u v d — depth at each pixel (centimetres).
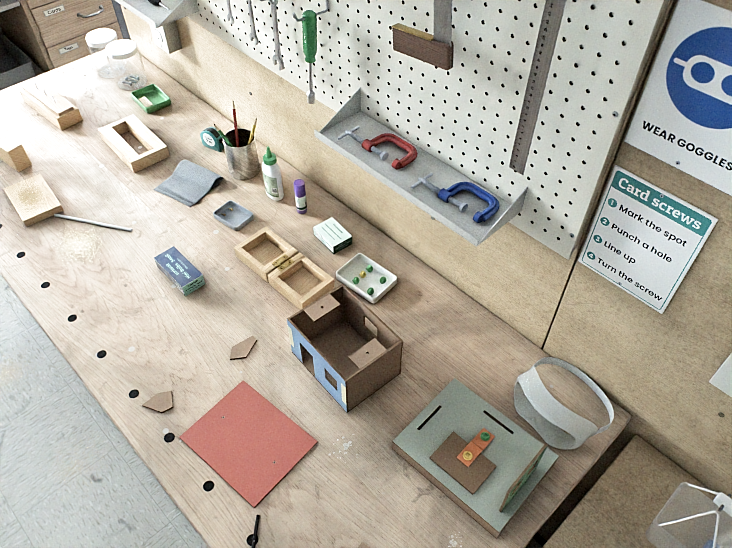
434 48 89.2
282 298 130.1
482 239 96.3
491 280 122.6
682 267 87.8
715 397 96.5
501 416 109.3
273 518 100.7
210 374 118.2
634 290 96.5
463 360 120.3
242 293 130.9
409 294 130.9
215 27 143.1
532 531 99.5
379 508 101.8
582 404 114.2
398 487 104.1
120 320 126.3
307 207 148.0
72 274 134.3
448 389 112.7
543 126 88.9
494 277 121.4
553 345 119.2
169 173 155.8
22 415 196.4
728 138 73.4
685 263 87.0
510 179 99.5
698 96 73.3
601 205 92.4
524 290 116.8
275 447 108.2
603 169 87.5
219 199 149.7
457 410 110.0
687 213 82.6
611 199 90.5
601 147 83.7
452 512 101.4
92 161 158.8
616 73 76.4
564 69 81.4
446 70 97.0
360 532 99.3
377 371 110.8
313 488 103.9
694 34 70.0
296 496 103.1
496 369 119.0
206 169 154.2
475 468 102.7
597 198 92.7
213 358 120.5
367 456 107.6
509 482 101.6
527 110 83.8
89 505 178.1
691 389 99.3
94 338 123.5
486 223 99.2
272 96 147.1
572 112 84.1
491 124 96.1
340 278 131.7
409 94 106.7
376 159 109.5
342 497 103.0
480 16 86.8
